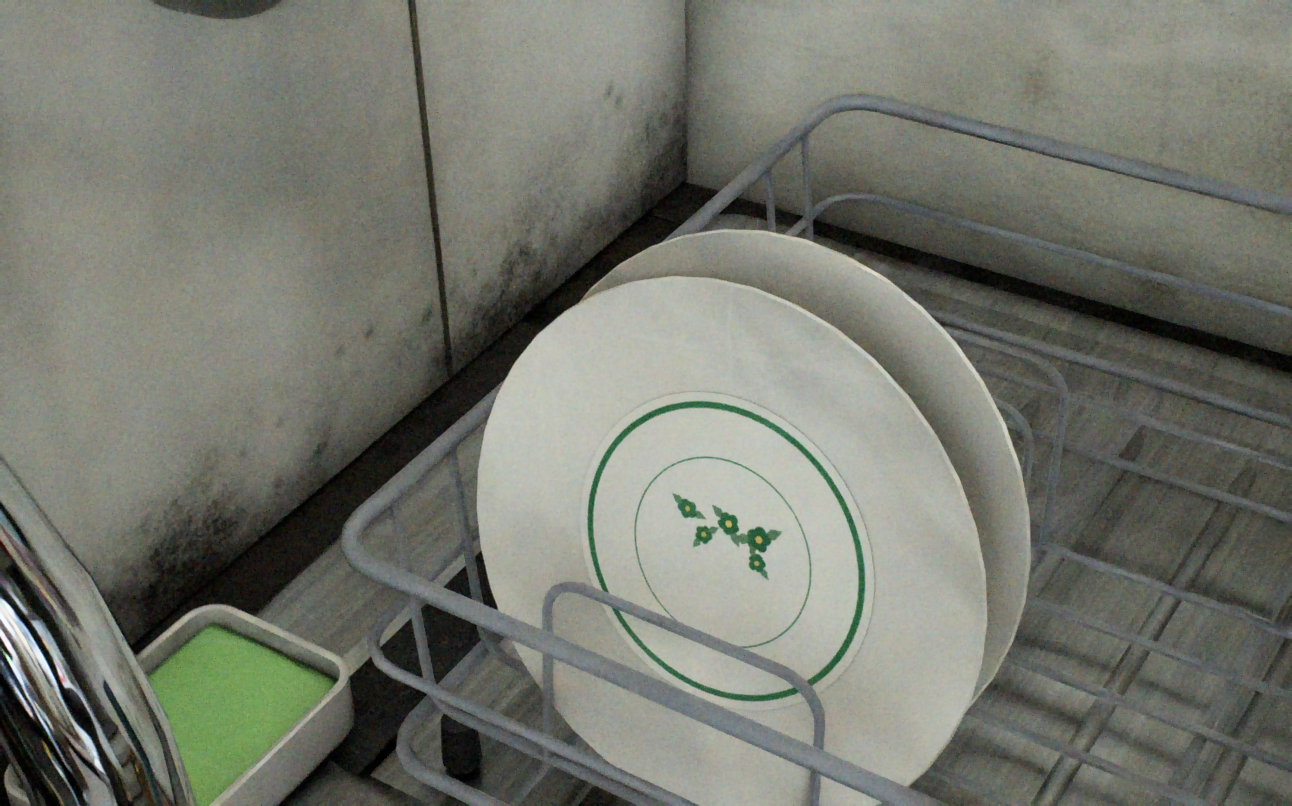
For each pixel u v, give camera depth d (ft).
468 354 2.857
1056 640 2.400
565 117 2.890
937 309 2.936
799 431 1.914
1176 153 2.782
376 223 2.572
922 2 2.876
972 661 1.861
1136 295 2.936
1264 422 2.700
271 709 2.213
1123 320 2.915
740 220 3.143
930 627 1.885
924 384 1.927
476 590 2.242
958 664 1.872
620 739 2.115
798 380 1.892
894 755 1.939
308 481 2.616
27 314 2.100
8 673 0.963
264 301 2.425
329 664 2.255
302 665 2.268
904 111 2.682
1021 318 2.911
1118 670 2.345
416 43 2.531
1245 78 2.672
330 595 2.468
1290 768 2.123
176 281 2.280
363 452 2.704
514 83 2.749
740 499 1.970
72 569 0.982
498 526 2.124
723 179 3.248
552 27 2.790
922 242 3.095
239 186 2.323
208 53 2.214
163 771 1.015
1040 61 2.822
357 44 2.431
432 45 2.562
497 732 2.188
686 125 3.214
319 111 2.407
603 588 2.091
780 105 3.107
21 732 0.977
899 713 1.928
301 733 2.171
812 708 1.902
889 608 1.913
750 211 3.192
